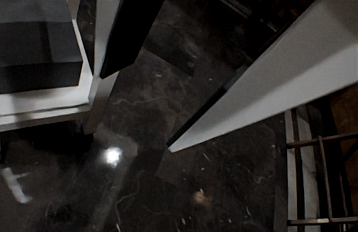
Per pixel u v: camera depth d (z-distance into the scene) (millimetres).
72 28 554
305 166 1264
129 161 786
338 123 1550
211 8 1815
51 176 638
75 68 526
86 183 678
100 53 69
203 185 873
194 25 1511
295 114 1528
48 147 678
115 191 708
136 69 1036
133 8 57
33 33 488
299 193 1114
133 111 906
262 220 911
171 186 809
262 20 2304
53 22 535
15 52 440
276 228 922
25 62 441
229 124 55
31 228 538
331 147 1494
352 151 1094
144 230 683
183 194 814
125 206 697
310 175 1244
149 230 690
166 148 886
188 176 864
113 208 676
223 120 55
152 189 770
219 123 57
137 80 1003
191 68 1230
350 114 1477
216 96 54
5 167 583
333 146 1481
